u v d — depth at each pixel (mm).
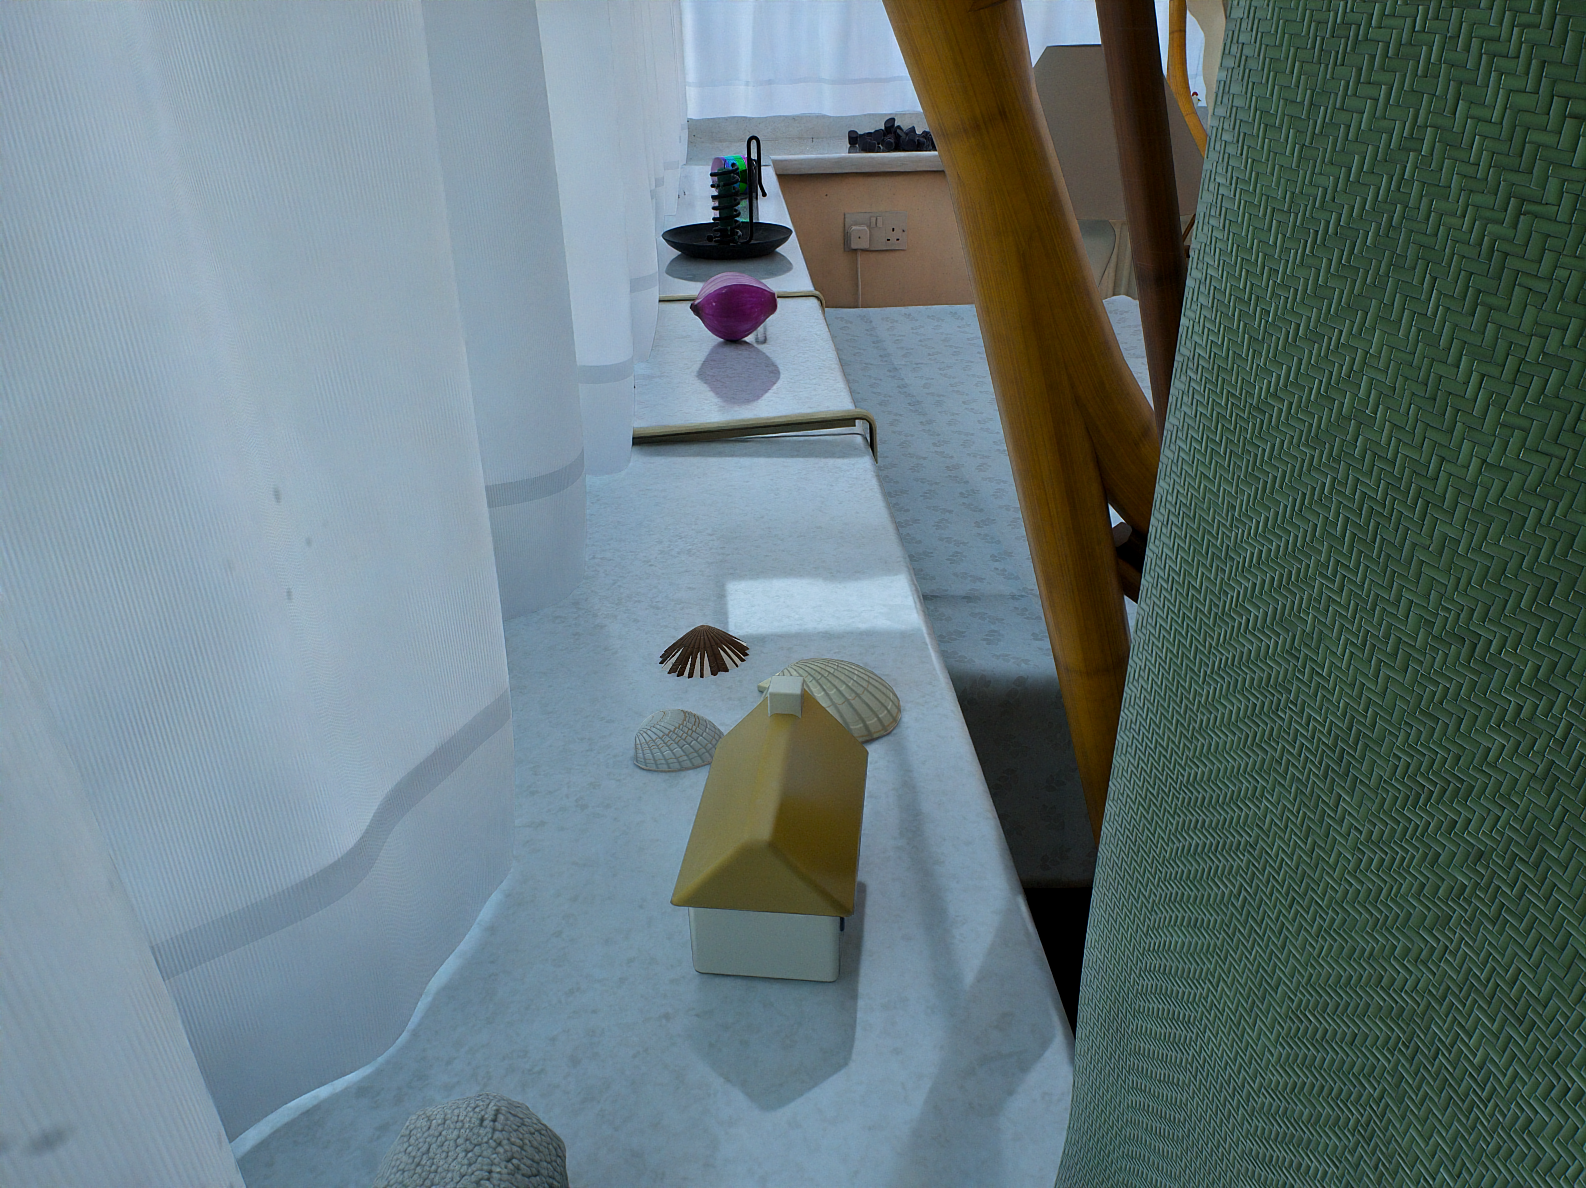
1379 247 132
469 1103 277
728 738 422
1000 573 872
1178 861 197
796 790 366
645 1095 330
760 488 746
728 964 366
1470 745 135
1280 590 160
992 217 340
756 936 359
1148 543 192
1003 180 333
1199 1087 201
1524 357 119
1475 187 119
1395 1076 153
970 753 481
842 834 372
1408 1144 151
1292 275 146
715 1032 350
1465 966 141
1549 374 117
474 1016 358
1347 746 153
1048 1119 321
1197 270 167
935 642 567
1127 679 206
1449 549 132
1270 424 155
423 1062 342
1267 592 162
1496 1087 137
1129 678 205
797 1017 355
